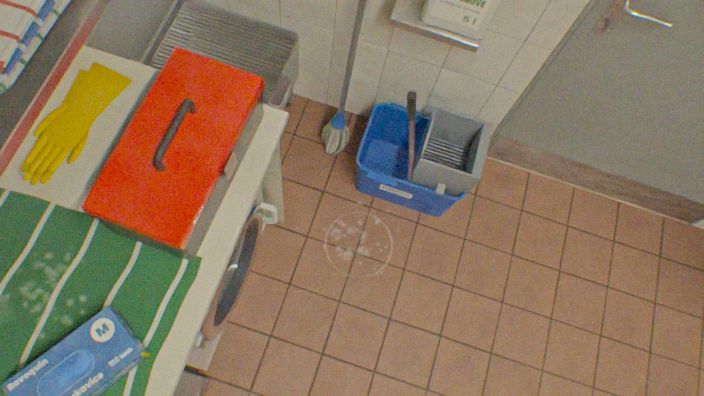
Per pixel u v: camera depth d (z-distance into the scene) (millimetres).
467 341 2078
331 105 2390
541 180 2357
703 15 1387
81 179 1239
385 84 2115
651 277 2240
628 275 2234
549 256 2234
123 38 1714
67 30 906
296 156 2293
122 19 1671
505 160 2345
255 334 2018
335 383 1980
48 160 1231
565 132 2029
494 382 2031
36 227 1190
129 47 1768
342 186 2263
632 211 2343
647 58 1577
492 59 1791
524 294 2165
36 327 1115
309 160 2292
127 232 1123
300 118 2362
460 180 1919
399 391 1990
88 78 1317
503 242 2238
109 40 1639
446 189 2020
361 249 2172
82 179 1239
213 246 1211
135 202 1062
